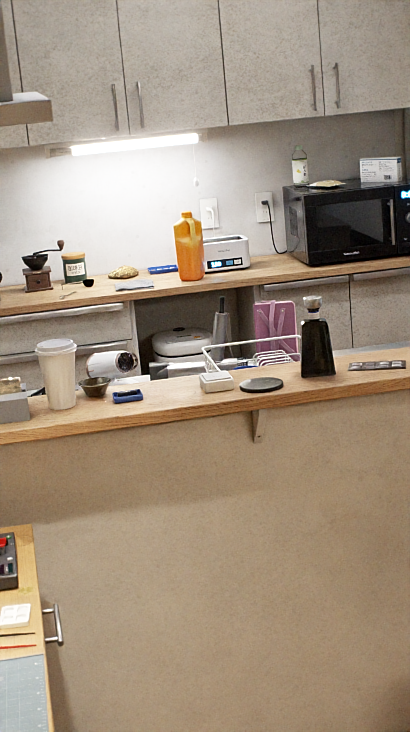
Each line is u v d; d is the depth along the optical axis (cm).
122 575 283.4
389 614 298.0
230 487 283.0
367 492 289.3
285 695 298.2
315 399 270.7
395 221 475.2
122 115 455.5
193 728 295.9
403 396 285.2
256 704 297.4
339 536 290.7
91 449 275.0
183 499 281.7
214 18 453.1
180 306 508.1
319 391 270.4
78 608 283.5
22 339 458.5
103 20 446.4
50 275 496.4
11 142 450.8
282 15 457.1
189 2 450.2
